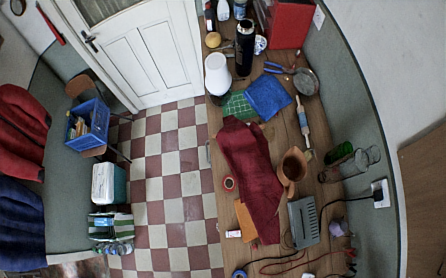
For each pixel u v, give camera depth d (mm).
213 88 677
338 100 648
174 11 924
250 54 706
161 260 1407
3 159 316
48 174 824
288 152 598
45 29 546
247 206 661
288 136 748
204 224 1490
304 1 646
